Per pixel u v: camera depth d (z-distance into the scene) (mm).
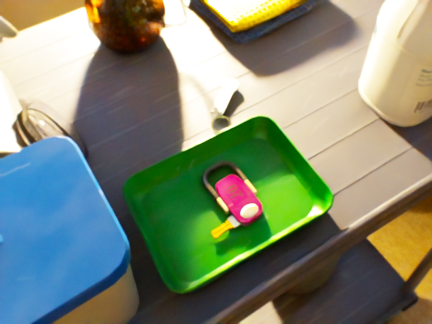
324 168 504
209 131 543
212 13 661
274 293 433
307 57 607
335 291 1125
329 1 672
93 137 546
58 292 319
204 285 421
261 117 521
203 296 428
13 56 634
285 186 488
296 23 648
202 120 553
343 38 625
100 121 560
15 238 344
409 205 483
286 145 504
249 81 587
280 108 558
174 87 587
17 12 1450
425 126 531
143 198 488
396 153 511
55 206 358
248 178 497
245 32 625
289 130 538
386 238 1382
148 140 539
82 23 670
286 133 535
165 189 493
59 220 351
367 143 521
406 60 466
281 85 580
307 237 458
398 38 462
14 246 340
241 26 606
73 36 654
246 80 589
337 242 435
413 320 1245
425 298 1277
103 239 340
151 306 425
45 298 317
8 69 620
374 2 665
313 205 473
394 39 467
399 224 1407
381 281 1135
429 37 439
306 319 1090
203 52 623
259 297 415
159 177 498
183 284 430
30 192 367
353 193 484
